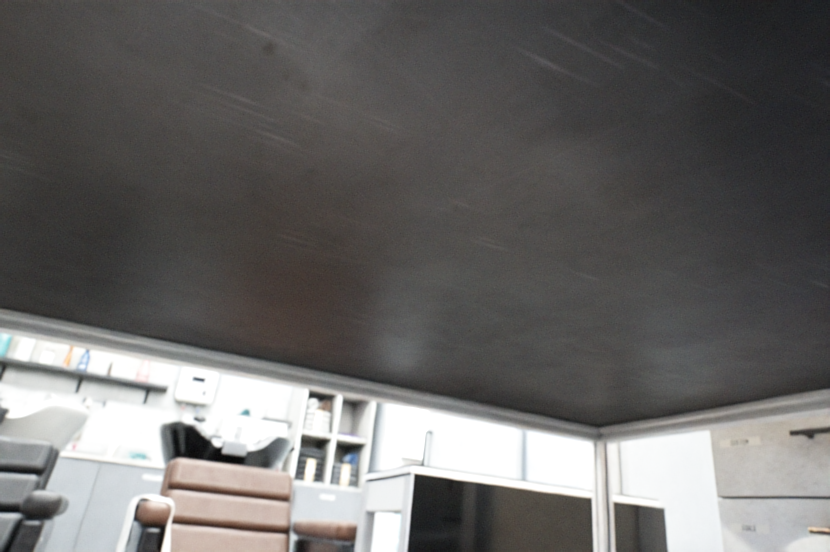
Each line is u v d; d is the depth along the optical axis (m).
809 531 1.008
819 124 0.387
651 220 0.511
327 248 0.617
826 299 0.625
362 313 0.789
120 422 4.009
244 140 0.457
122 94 0.421
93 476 3.493
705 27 0.326
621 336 0.781
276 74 0.388
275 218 0.567
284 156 0.472
